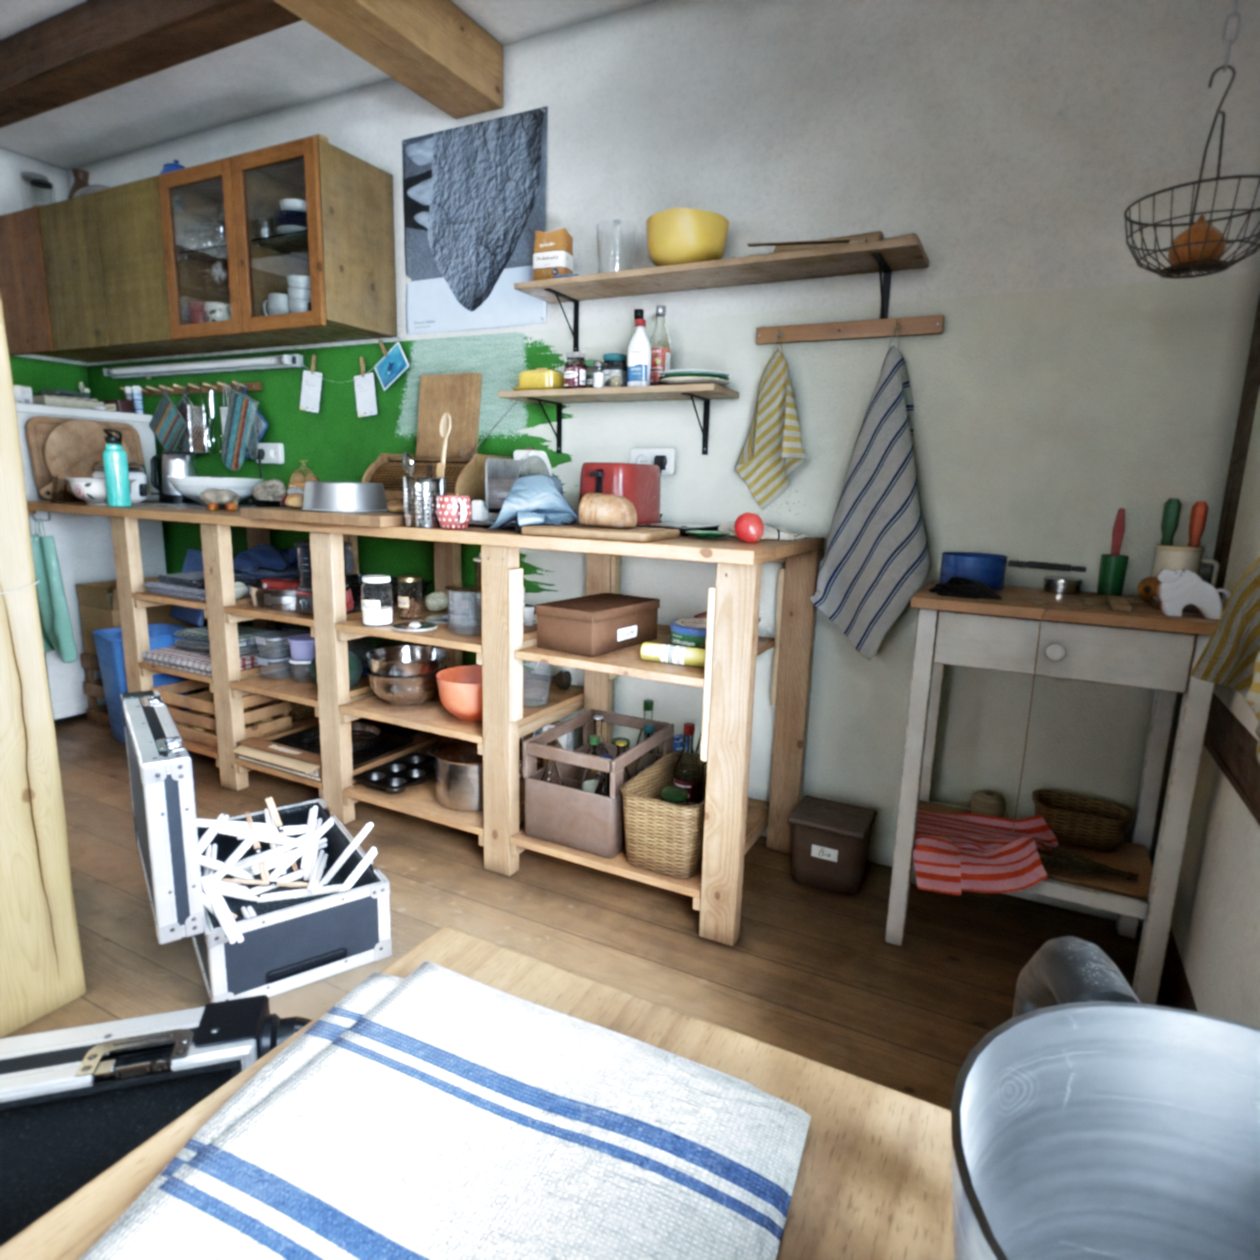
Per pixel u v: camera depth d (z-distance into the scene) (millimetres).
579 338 2426
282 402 3087
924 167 1909
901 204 1946
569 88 2310
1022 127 1803
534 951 1775
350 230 2527
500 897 2002
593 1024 267
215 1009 750
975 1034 1545
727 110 2107
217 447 3314
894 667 2135
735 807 1754
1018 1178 144
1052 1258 149
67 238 3025
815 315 2085
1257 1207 141
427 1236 191
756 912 1966
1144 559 1826
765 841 2365
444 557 2727
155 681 3005
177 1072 693
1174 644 1487
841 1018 1580
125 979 1636
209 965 1517
